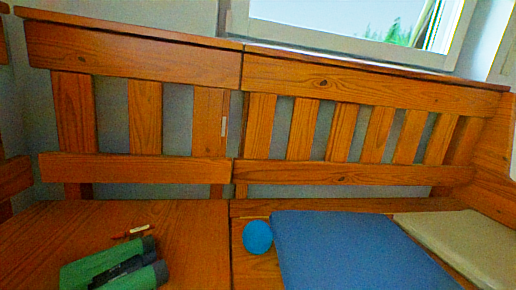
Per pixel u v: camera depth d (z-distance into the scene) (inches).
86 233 16.41
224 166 21.05
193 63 18.31
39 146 20.91
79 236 16.05
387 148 29.76
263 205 23.06
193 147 20.34
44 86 19.67
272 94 20.66
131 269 12.77
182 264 14.75
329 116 26.55
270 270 15.13
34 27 15.49
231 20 24.25
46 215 17.76
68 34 16.01
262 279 14.36
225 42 17.84
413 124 24.96
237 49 18.22
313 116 22.04
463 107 25.77
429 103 24.57
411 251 17.35
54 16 15.10
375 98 22.93
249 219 20.43
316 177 23.66
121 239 16.24
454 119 26.04
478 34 31.31
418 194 33.47
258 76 19.74
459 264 16.76
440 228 21.00
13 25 18.07
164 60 17.80
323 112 26.23
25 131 20.33
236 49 18.21
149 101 18.45
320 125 26.63
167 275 12.84
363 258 16.04
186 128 23.35
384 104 23.36
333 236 17.74
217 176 21.19
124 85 20.99
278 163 22.20
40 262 13.66
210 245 16.71
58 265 13.60
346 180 24.63
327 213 20.99
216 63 18.69
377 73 22.27
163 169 19.88
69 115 17.50
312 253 15.79
